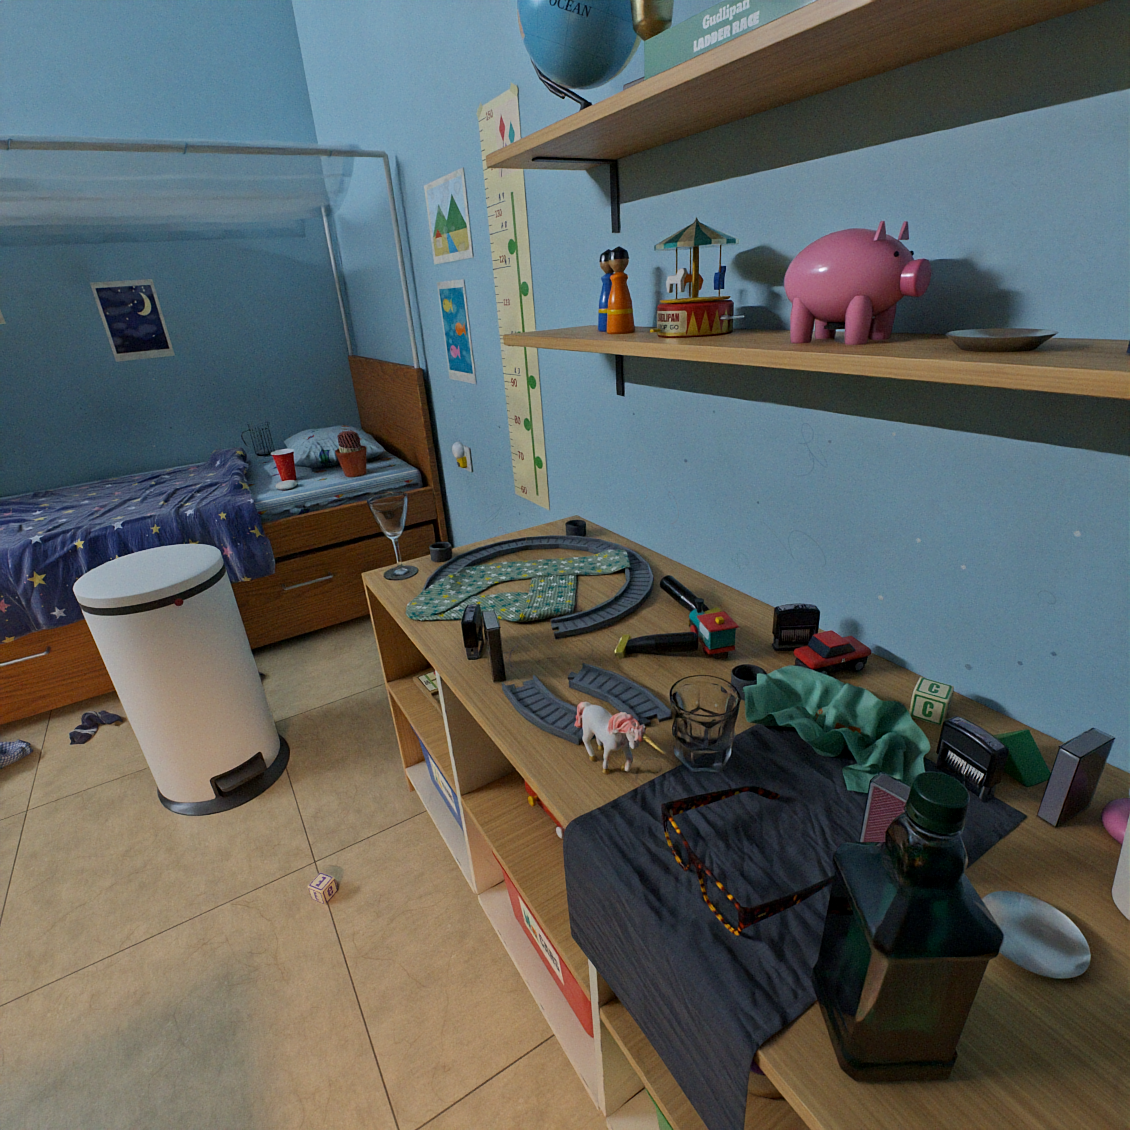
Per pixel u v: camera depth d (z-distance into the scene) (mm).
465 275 1769
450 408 2134
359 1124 941
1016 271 658
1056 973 501
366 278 2539
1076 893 564
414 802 1541
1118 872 545
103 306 2420
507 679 939
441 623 1111
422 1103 961
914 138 707
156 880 1375
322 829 1480
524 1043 1030
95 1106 982
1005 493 726
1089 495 656
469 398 1975
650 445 1264
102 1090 1002
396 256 2187
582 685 891
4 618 1777
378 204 2202
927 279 655
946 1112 425
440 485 2438
